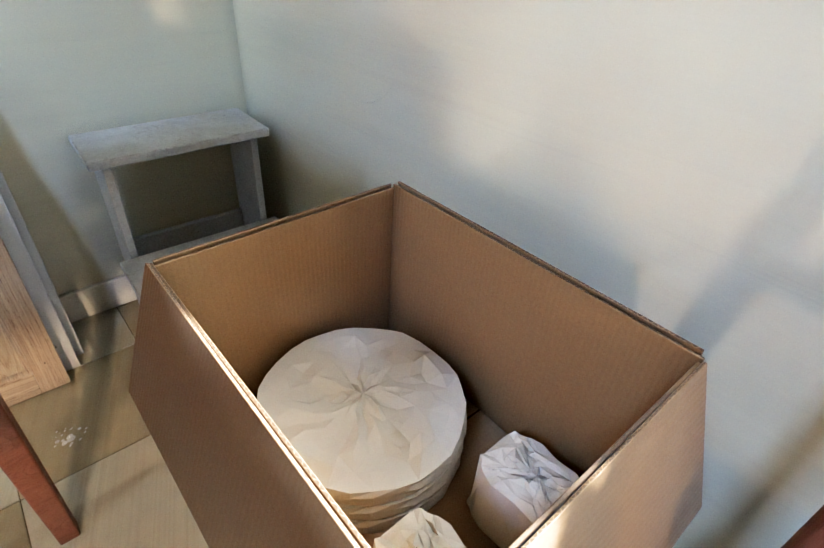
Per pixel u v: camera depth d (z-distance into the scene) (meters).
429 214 0.700
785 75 0.460
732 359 0.589
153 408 0.547
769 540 0.634
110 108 1.168
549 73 0.641
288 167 1.312
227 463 0.425
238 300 0.652
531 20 0.634
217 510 0.445
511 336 0.658
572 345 0.582
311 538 0.340
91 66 1.106
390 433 0.619
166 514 0.934
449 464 0.616
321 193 1.224
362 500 0.565
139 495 0.962
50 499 0.819
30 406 1.120
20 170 1.113
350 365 0.708
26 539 0.889
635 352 0.518
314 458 0.585
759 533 0.641
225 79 1.307
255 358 0.723
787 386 0.553
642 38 0.542
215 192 1.442
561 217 0.706
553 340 0.602
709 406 0.632
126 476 0.993
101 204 1.256
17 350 1.093
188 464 0.486
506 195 0.770
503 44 0.679
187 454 0.486
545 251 0.750
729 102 0.500
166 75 1.212
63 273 1.276
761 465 0.607
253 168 1.258
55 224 1.210
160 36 1.164
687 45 0.511
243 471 0.406
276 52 1.152
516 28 0.655
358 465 0.581
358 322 0.839
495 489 0.561
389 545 0.506
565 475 0.576
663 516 0.455
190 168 1.360
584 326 0.558
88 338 1.301
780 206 0.498
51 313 1.146
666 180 0.575
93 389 1.166
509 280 0.624
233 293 0.642
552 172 0.691
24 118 1.074
